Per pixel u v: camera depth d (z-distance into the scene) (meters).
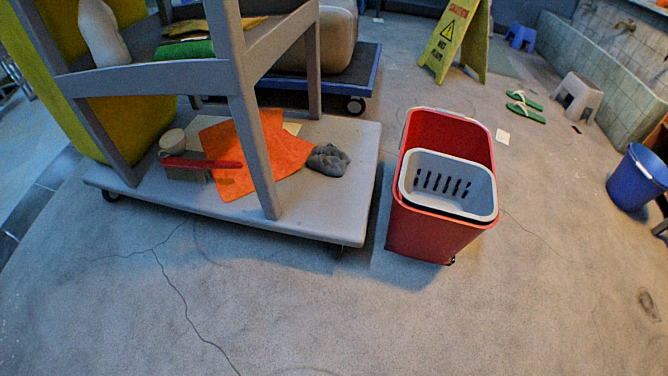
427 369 0.573
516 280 0.707
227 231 0.819
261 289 0.707
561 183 0.959
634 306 0.595
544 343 0.579
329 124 0.891
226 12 0.273
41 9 0.317
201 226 0.829
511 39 2.221
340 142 0.834
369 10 2.438
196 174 0.715
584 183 0.963
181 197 0.700
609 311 0.603
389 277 0.732
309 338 0.629
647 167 0.809
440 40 1.344
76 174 0.987
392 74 1.462
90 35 0.374
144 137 0.775
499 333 0.614
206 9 0.270
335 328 0.645
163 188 0.720
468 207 0.672
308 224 0.651
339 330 0.642
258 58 0.381
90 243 0.768
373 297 0.697
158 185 0.727
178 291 0.690
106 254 0.746
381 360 0.593
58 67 0.382
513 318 0.636
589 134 1.219
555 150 1.097
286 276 0.733
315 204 0.688
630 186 0.784
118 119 0.644
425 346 0.610
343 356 0.601
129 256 0.748
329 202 0.692
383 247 0.790
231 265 0.749
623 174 0.817
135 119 0.711
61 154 1.089
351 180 0.738
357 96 1.104
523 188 0.937
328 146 0.761
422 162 0.670
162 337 0.604
